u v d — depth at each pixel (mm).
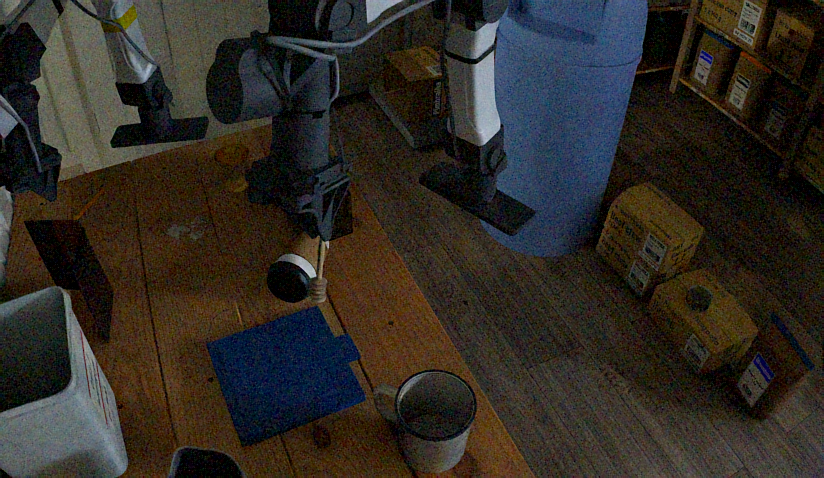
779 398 1508
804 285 2023
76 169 2502
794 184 2505
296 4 499
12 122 685
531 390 1720
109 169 1050
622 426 1623
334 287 846
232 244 907
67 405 504
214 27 2297
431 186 1000
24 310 583
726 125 2859
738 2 2457
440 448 596
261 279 855
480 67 761
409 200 2346
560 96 1690
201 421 682
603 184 1990
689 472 1501
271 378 716
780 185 2493
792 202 2402
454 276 2054
